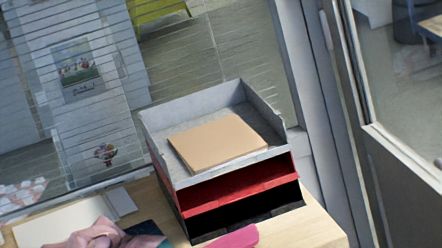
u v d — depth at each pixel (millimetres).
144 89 5701
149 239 2210
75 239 2129
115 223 2361
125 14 5551
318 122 2643
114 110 2872
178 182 2114
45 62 2785
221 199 2175
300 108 2632
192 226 2244
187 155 2228
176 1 6960
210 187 2241
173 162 2245
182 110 2435
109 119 2876
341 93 5169
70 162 2887
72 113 2846
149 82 5697
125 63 5631
